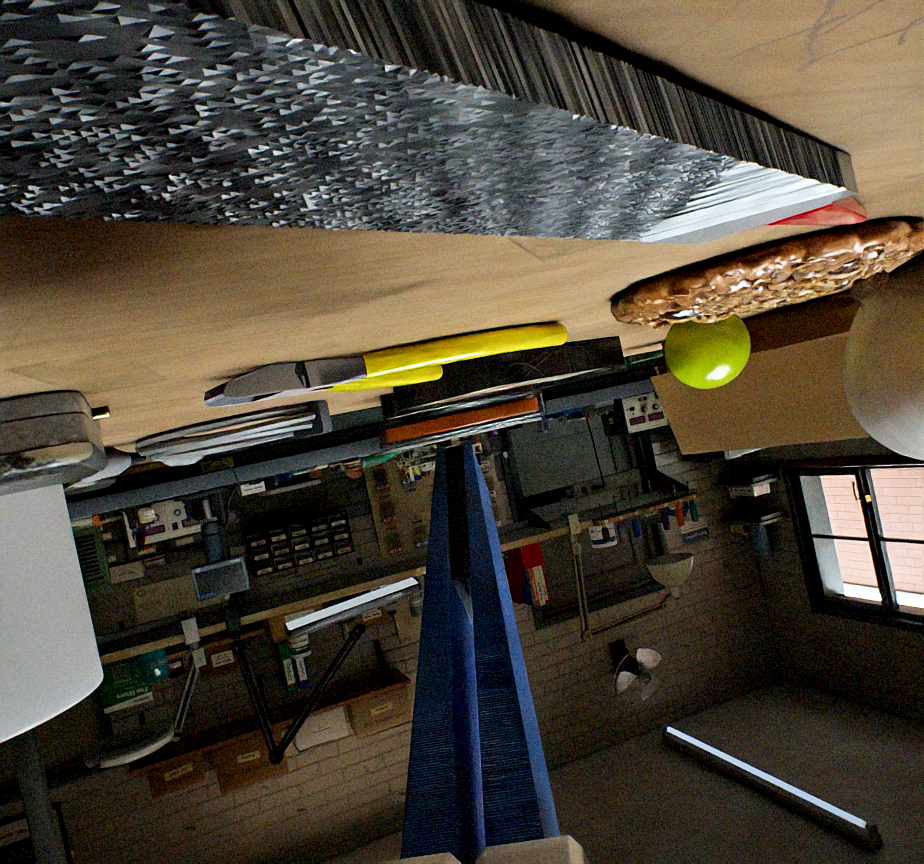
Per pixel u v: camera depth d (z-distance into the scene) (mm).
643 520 2926
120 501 1805
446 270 151
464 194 74
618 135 66
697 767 4356
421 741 121
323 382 244
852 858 3309
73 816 3854
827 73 87
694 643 5107
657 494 3074
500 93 51
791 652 5188
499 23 52
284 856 4172
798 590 5009
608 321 333
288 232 103
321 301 154
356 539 4412
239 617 2374
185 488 1854
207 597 1950
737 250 208
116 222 86
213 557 1944
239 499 4215
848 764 4049
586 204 89
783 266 205
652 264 200
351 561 4397
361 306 170
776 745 4410
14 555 308
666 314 237
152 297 122
